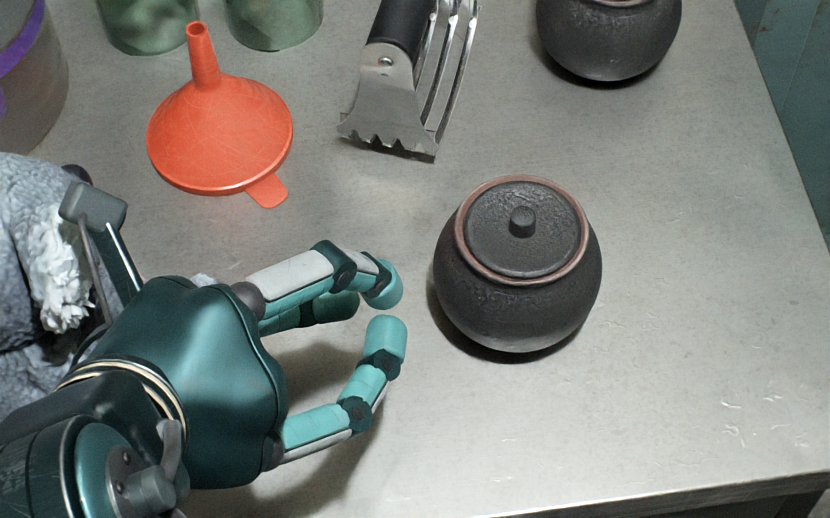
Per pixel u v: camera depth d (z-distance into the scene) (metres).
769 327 0.753
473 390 0.731
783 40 1.200
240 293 0.528
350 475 0.702
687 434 0.714
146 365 0.495
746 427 0.716
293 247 0.789
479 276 0.685
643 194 0.809
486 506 0.691
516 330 0.694
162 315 0.519
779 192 0.809
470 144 0.833
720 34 0.887
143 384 0.480
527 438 0.714
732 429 0.715
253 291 0.530
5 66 0.763
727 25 0.892
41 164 0.624
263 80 0.867
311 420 0.565
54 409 0.439
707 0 0.906
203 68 0.769
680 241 0.788
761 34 1.189
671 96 0.855
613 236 0.791
